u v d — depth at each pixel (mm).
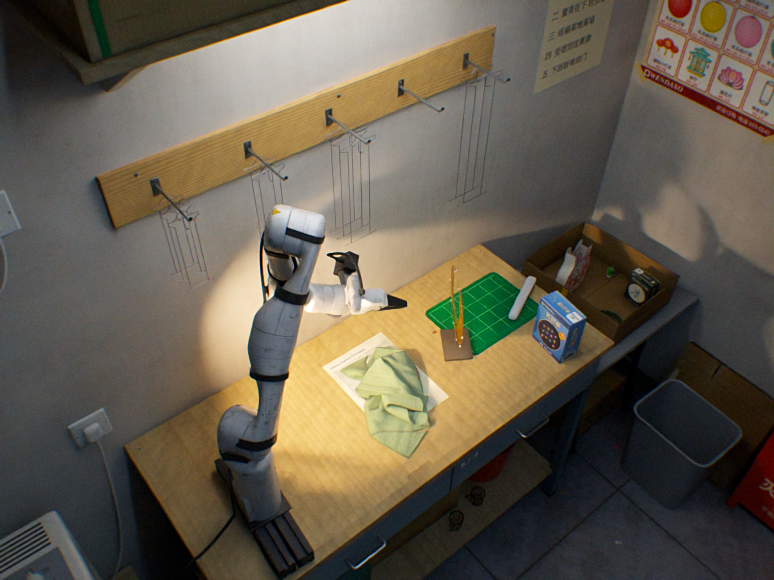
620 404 2945
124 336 1604
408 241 2099
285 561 1555
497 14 1789
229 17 978
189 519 1659
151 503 2021
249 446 1385
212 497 1699
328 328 2089
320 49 1500
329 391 1920
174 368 1767
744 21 1988
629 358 2999
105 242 1431
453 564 2464
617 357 2321
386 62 1640
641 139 2459
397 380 1887
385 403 1854
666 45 2221
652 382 2948
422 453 1785
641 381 2998
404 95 1716
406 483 1726
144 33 915
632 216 2643
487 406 1888
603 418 2896
